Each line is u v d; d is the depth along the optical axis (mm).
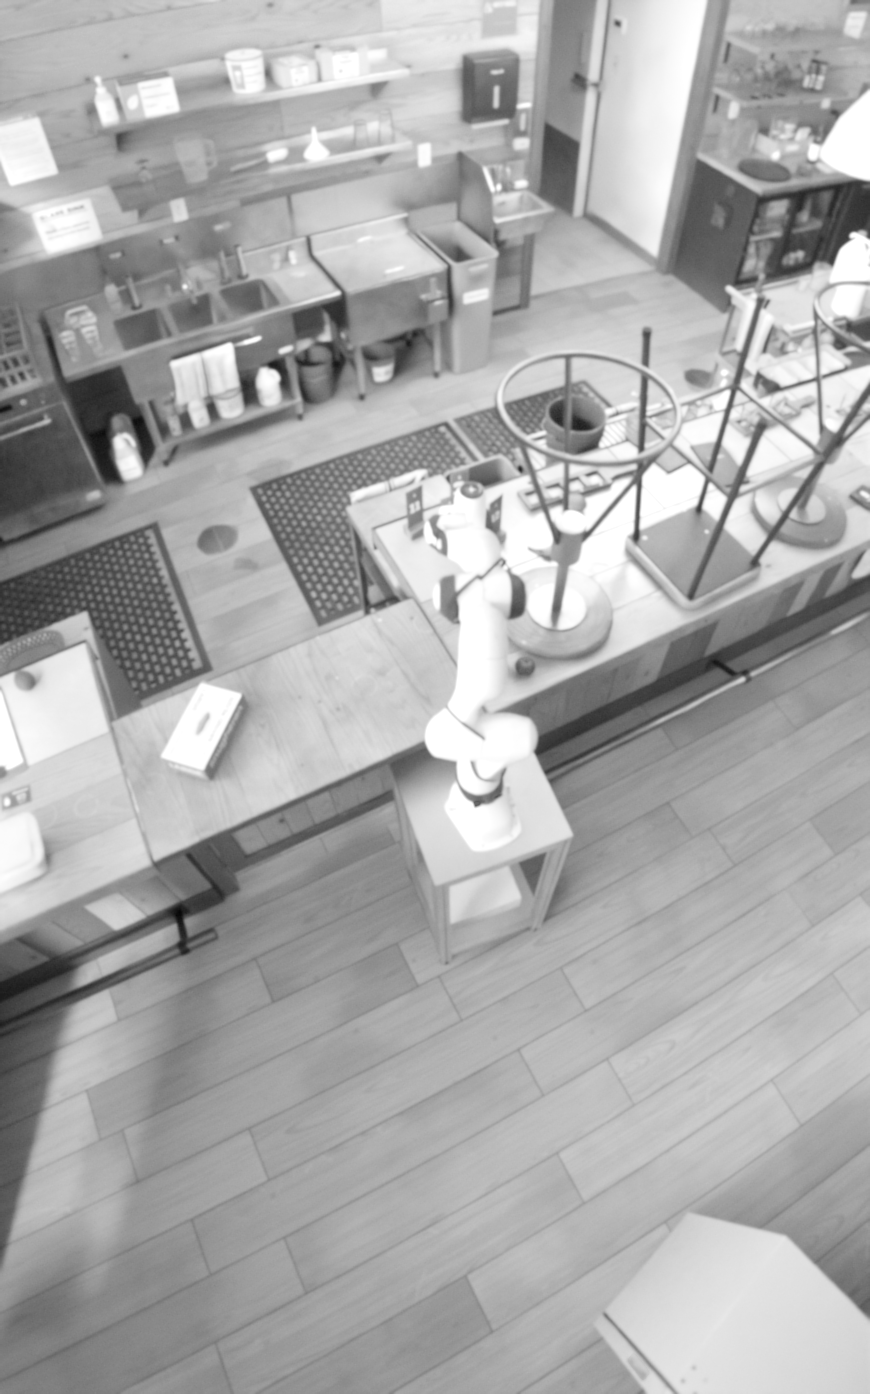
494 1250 2210
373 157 3803
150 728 2036
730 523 2492
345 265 3987
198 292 3828
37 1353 2008
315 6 3114
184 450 4238
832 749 3219
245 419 4160
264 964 2703
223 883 2736
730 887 2882
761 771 3159
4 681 2113
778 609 3288
